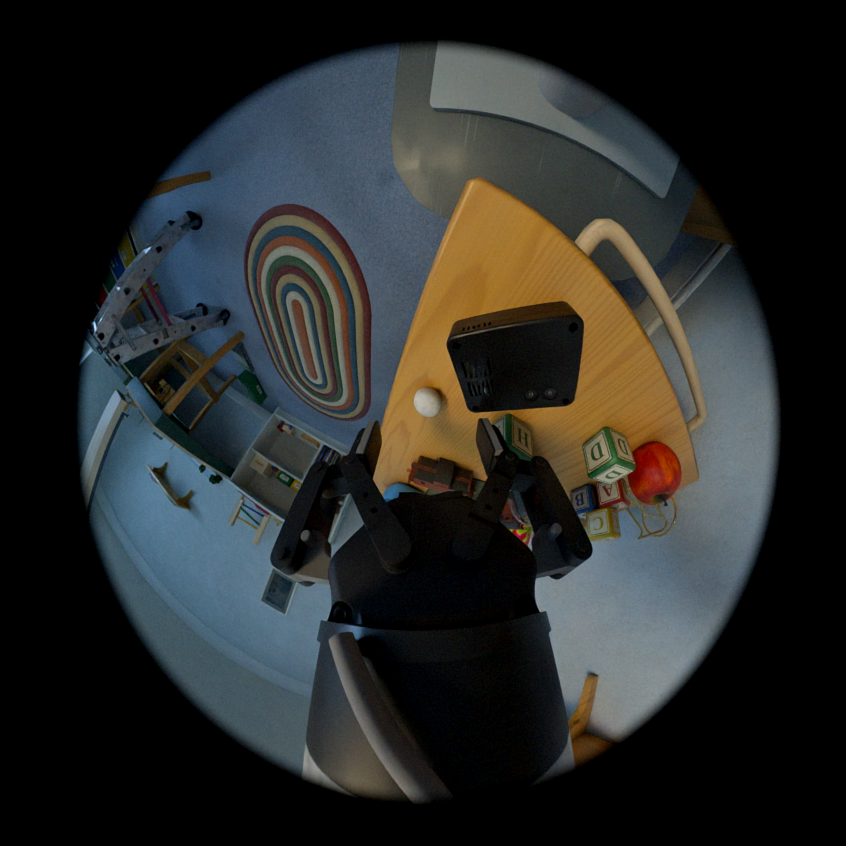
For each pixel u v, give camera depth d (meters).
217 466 0.981
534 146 0.093
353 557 0.058
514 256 0.081
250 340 0.957
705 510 0.107
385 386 0.969
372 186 0.328
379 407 1.122
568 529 0.061
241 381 1.210
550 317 0.081
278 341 0.898
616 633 0.152
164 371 1.170
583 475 0.211
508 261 0.084
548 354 0.095
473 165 0.137
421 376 0.169
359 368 0.910
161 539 0.631
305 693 0.613
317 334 0.806
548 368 0.101
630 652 0.105
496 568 0.055
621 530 0.263
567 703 0.119
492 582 0.051
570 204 0.134
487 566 0.056
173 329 0.453
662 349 0.260
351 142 0.221
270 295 0.666
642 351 0.083
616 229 0.068
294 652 0.833
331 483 0.095
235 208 0.321
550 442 0.184
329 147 0.225
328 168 0.278
